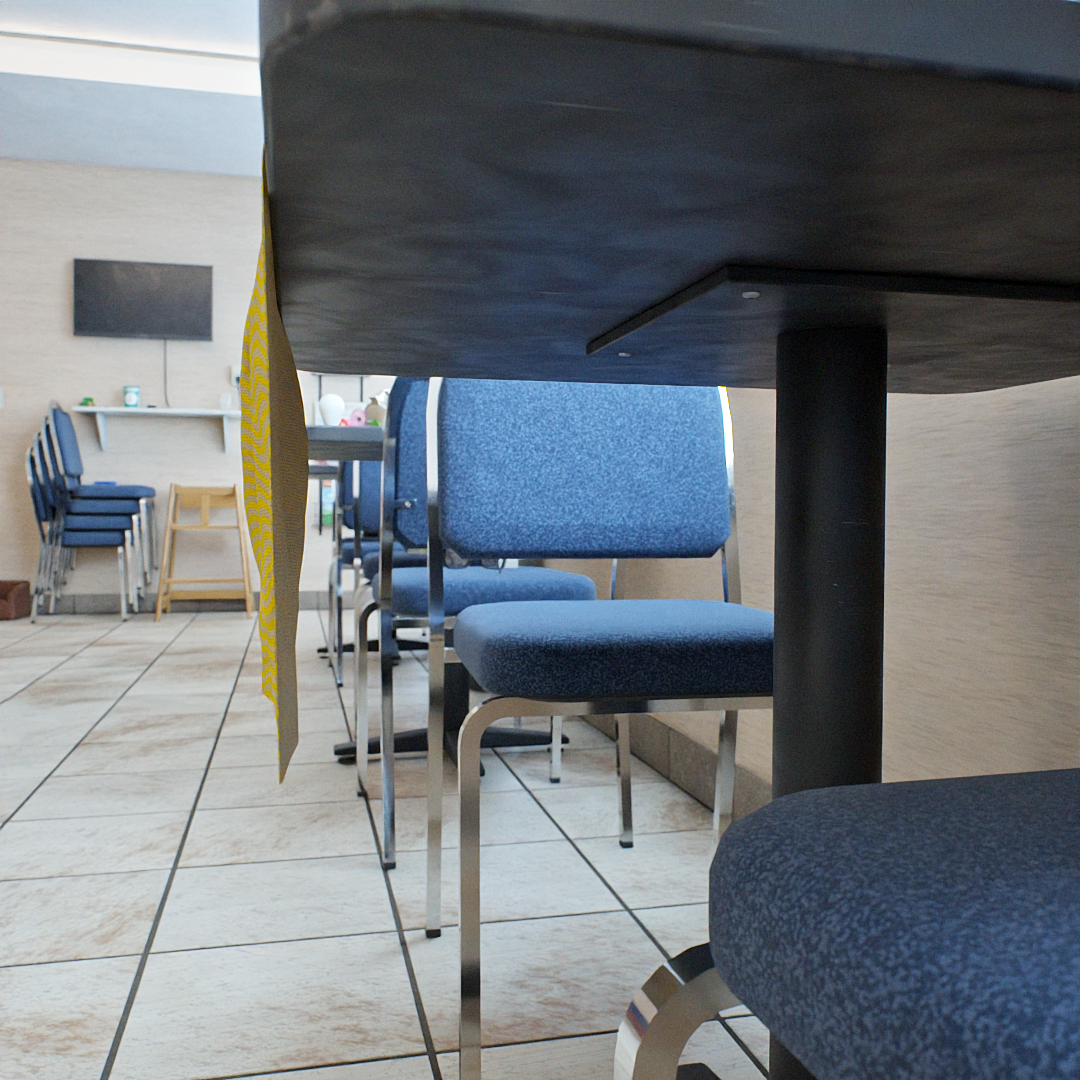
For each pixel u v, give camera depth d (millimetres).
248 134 5272
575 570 2999
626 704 1009
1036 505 1139
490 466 1360
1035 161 395
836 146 380
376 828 1900
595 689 984
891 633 1416
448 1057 1101
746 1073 1071
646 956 1353
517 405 1380
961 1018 258
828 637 697
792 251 532
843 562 694
